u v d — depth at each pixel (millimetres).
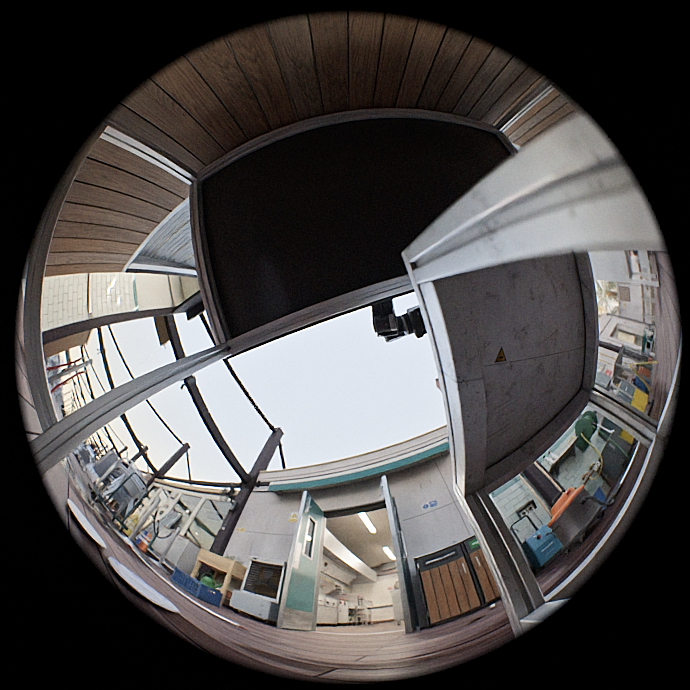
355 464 3225
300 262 527
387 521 3469
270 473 3477
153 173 255
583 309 209
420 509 1908
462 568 678
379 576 3717
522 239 54
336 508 2344
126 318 1171
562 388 242
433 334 224
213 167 409
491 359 229
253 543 1740
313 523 1973
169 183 380
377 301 547
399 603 1061
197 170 428
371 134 430
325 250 521
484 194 61
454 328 184
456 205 86
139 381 208
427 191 478
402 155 450
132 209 321
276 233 509
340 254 523
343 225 507
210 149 357
